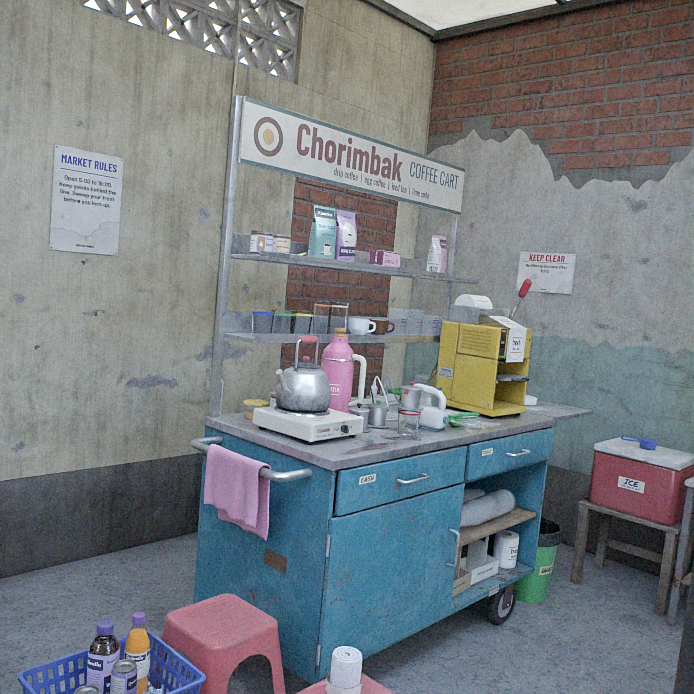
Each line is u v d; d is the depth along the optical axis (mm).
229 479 1948
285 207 3609
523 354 2738
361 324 2538
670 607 2868
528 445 2611
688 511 2819
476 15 3919
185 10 3122
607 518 3426
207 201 3251
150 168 3011
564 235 3739
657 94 3384
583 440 3670
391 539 2043
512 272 3963
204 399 3388
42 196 2685
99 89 2795
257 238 2157
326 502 1854
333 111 3771
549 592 3109
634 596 3139
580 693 2312
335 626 1904
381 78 4017
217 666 1648
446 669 2395
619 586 3240
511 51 3949
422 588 2202
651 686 2389
